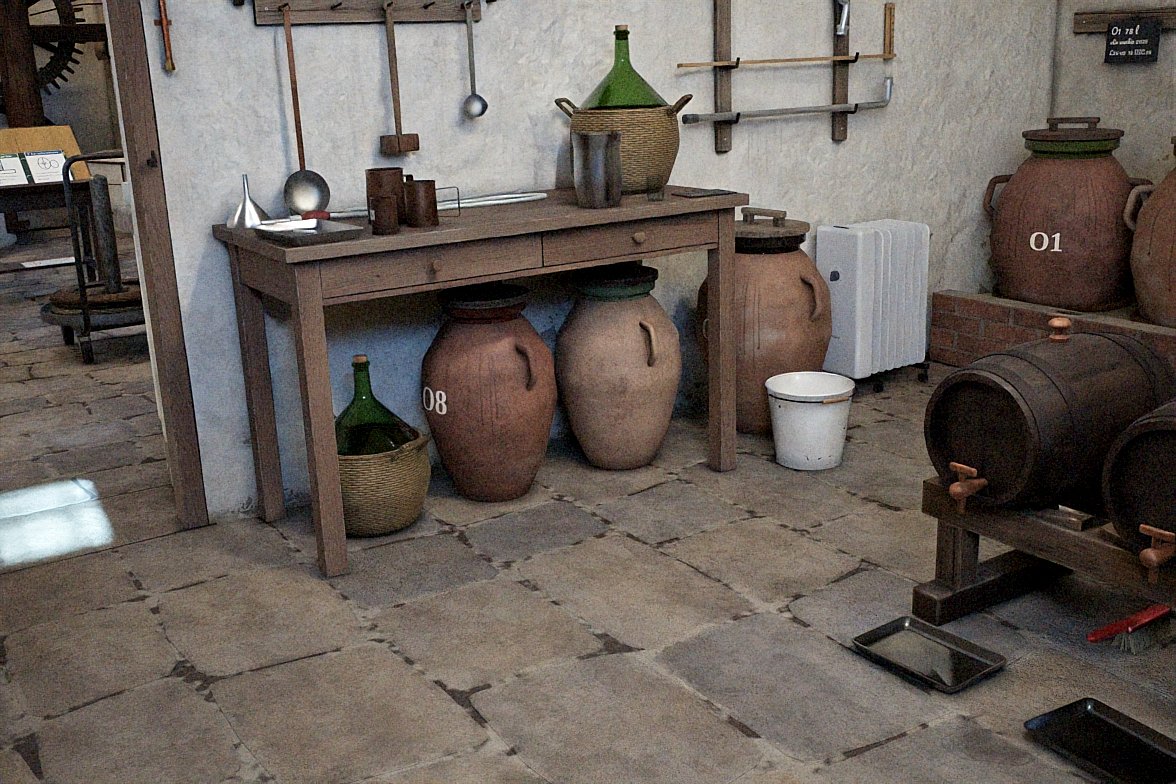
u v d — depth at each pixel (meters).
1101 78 4.841
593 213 3.214
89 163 9.912
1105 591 2.815
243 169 3.286
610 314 3.595
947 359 4.808
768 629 2.691
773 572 2.982
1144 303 4.243
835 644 2.615
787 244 3.856
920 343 4.547
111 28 3.114
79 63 11.392
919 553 3.059
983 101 4.829
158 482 3.816
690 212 3.391
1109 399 2.434
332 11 3.307
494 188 3.716
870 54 4.446
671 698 2.417
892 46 4.482
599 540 3.219
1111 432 2.431
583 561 3.087
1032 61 4.938
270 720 2.394
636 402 3.618
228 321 3.349
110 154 5.144
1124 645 2.559
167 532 3.396
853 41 4.388
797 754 2.212
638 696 2.430
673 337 3.666
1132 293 4.892
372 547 3.243
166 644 2.731
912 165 4.684
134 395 4.859
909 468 3.672
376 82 3.441
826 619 2.725
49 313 5.637
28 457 4.126
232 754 2.283
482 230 3.044
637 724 2.327
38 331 6.142
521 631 2.727
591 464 3.823
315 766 2.232
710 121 4.112
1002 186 4.996
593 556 3.115
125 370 5.272
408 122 3.519
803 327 3.852
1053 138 4.479
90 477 3.888
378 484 3.202
